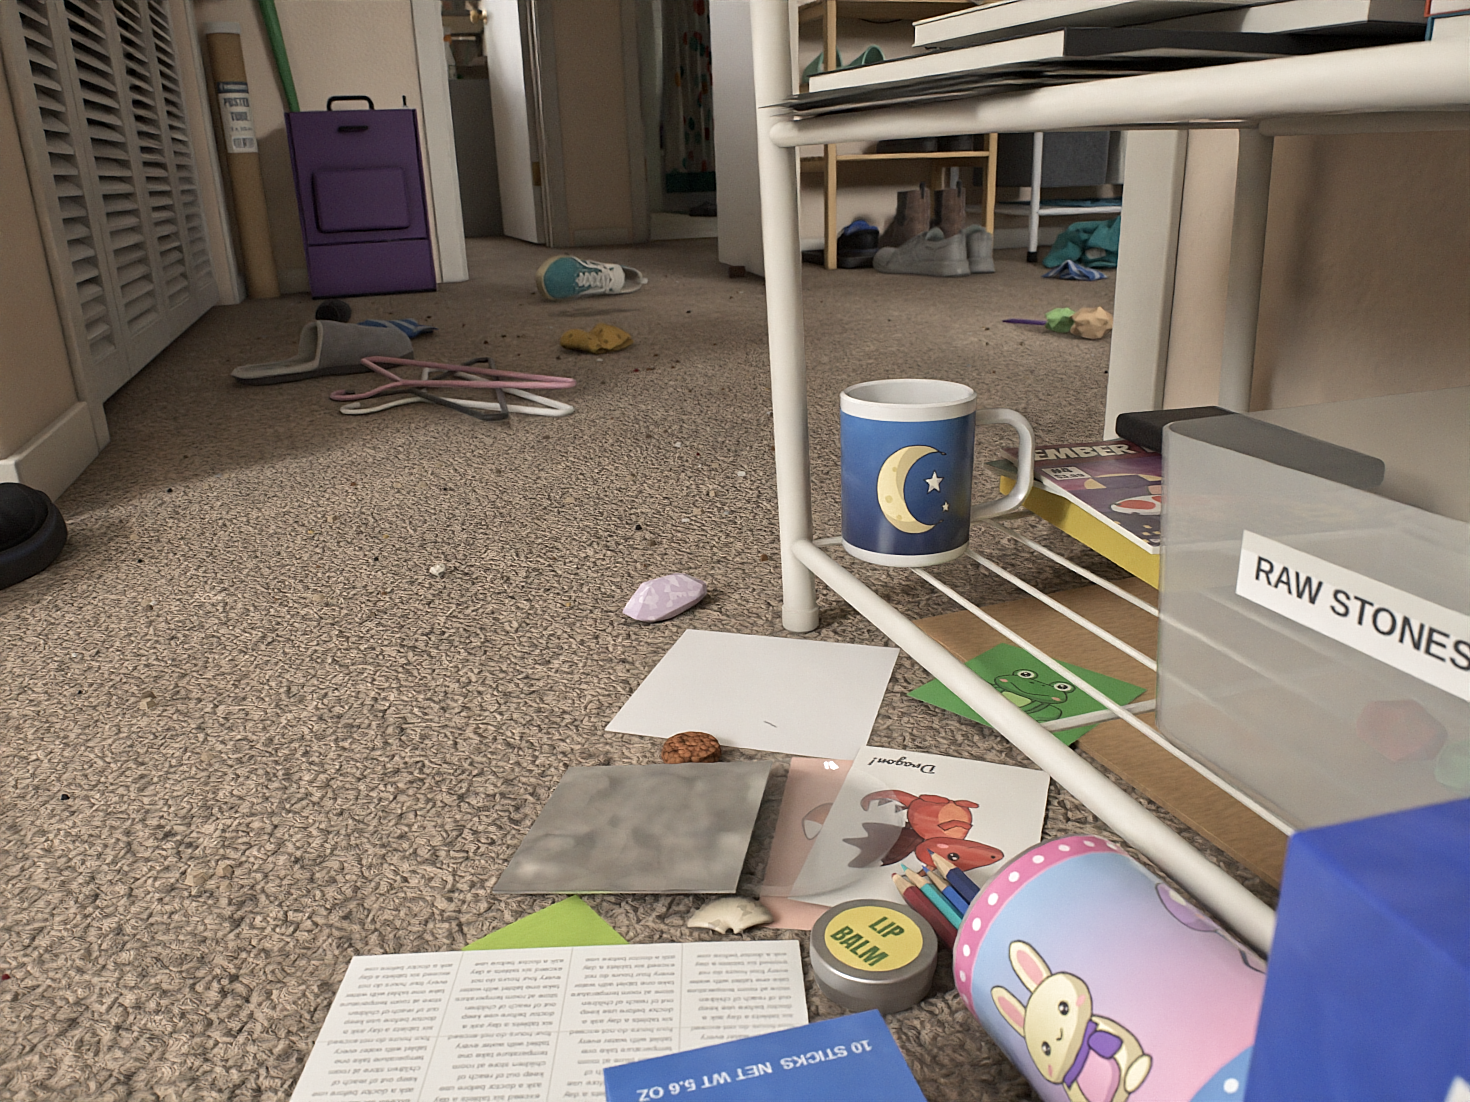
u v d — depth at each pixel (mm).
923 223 2959
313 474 1064
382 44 2715
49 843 476
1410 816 156
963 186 3324
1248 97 263
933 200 3265
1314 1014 153
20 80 1058
